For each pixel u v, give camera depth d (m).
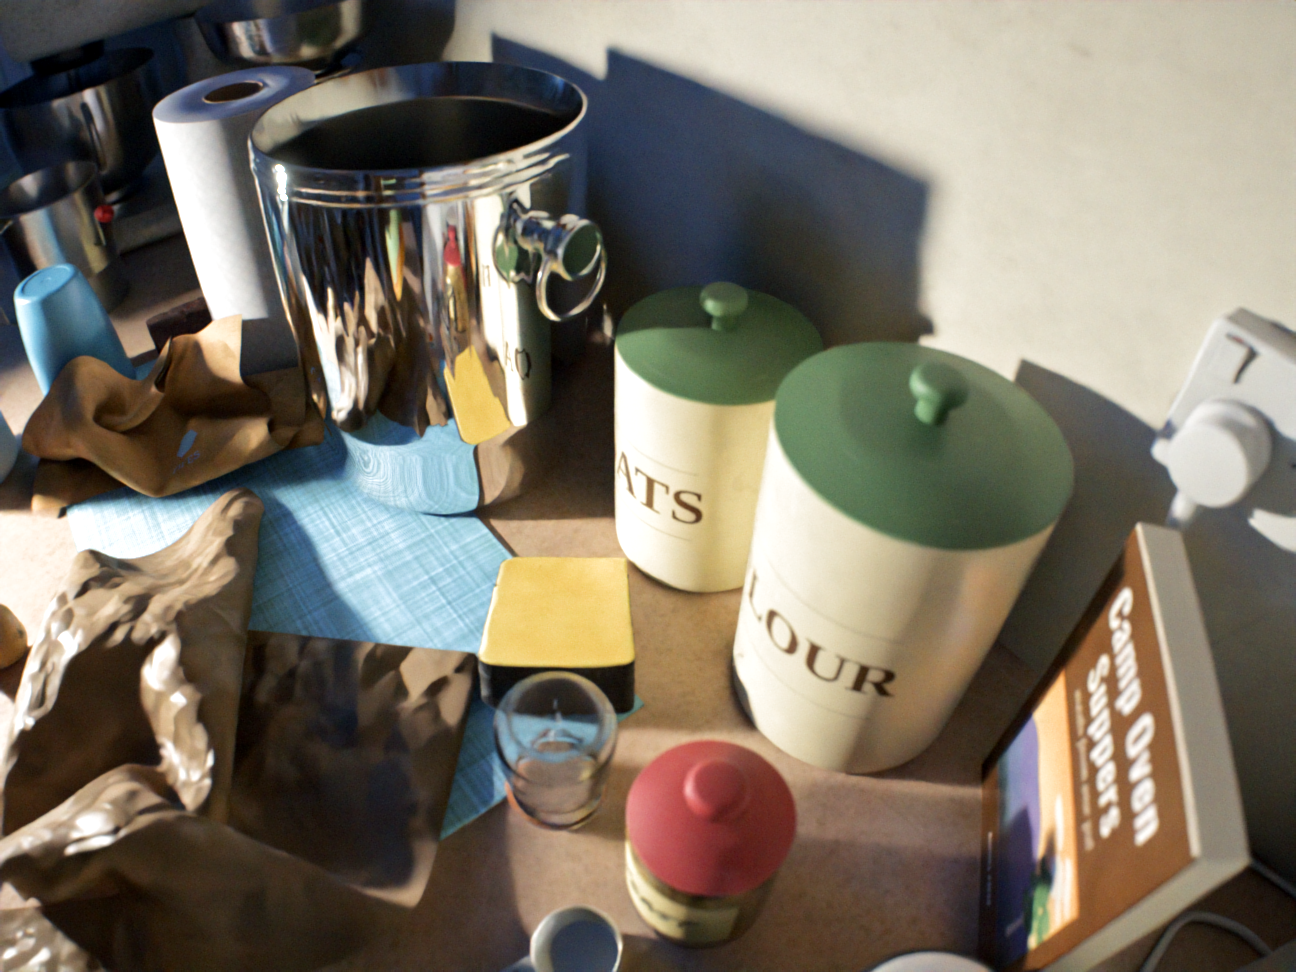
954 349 0.439
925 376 0.330
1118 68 0.299
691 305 0.462
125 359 0.625
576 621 0.466
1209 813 0.213
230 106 0.501
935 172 0.396
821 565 0.339
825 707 0.395
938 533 0.307
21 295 0.534
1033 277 0.380
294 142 0.467
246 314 0.590
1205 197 0.295
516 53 0.635
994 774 0.413
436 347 0.447
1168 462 0.309
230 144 0.498
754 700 0.440
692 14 0.471
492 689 0.438
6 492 0.542
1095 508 0.408
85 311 0.567
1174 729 0.238
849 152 0.433
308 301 0.435
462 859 0.389
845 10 0.389
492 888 0.379
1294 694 0.348
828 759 0.426
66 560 0.501
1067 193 0.345
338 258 0.406
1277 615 0.342
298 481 0.567
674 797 0.324
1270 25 0.242
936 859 0.401
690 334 0.440
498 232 0.418
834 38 0.403
